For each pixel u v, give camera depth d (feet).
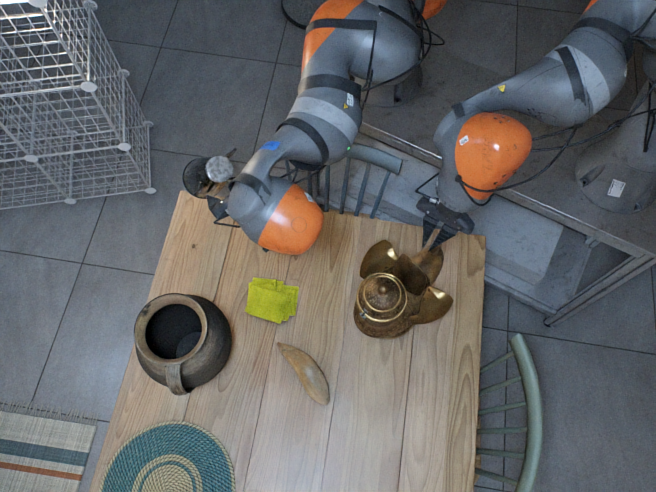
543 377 6.984
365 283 3.933
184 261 4.931
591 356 7.097
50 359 7.010
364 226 5.088
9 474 6.454
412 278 3.992
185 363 3.828
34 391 6.850
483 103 3.213
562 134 5.397
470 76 5.672
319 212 3.179
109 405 6.792
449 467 4.270
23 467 6.486
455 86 5.618
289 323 4.714
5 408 6.765
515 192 5.143
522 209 7.016
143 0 9.477
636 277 7.538
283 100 8.665
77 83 8.755
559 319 6.895
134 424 4.373
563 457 6.607
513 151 2.935
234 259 4.944
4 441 6.598
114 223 7.781
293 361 4.446
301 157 3.269
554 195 5.124
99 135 8.368
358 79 5.413
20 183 8.022
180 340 4.608
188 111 8.562
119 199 7.935
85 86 5.769
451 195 3.309
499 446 6.649
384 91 5.350
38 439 6.611
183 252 4.966
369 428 4.379
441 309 4.312
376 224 5.098
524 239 6.848
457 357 4.612
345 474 4.242
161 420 4.387
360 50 3.392
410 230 5.077
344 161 7.659
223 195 7.978
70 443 6.597
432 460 4.289
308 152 3.229
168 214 7.847
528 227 6.915
